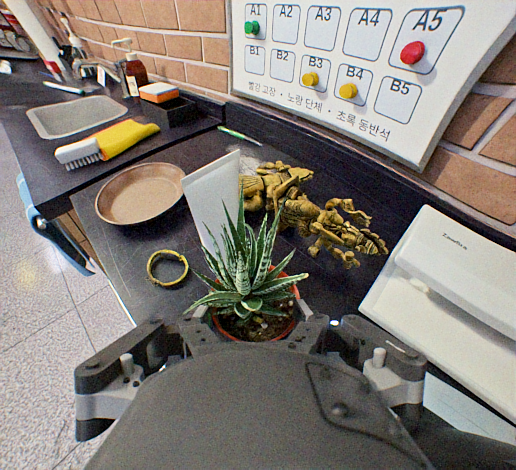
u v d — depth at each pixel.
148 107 0.561
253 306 0.136
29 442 0.753
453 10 0.195
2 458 0.735
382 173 0.338
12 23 1.619
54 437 0.758
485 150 0.236
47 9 1.173
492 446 0.113
